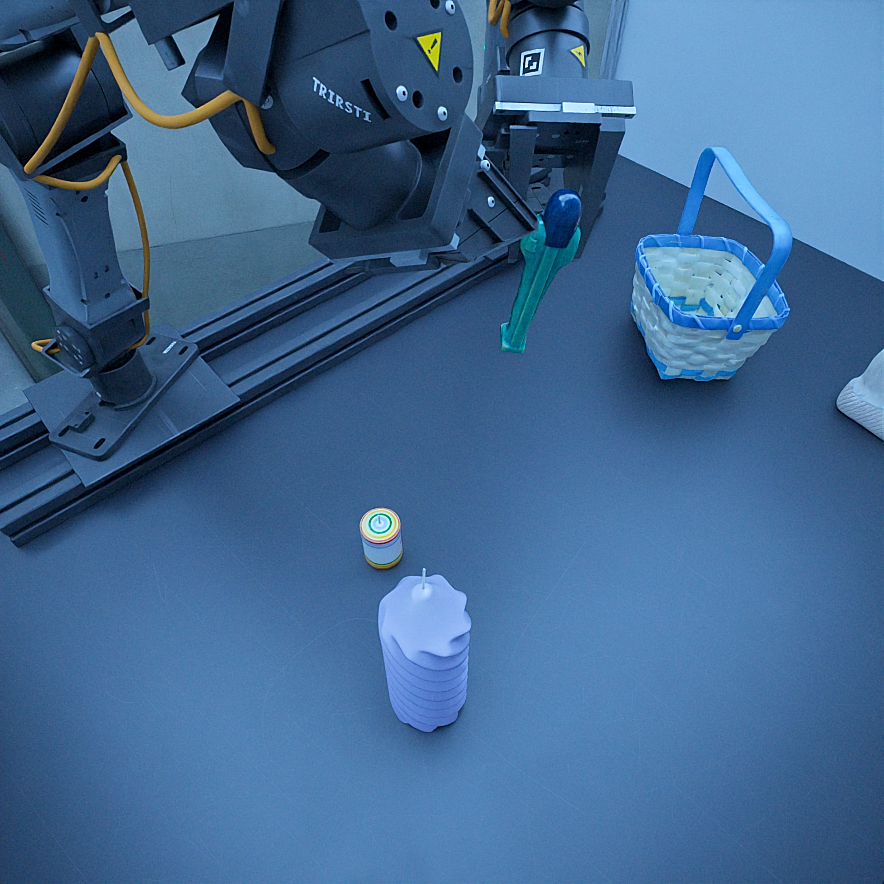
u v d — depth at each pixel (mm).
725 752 565
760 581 668
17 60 419
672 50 1041
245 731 576
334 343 837
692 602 654
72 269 559
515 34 459
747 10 928
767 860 514
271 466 760
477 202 390
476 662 615
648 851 518
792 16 890
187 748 567
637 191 1138
